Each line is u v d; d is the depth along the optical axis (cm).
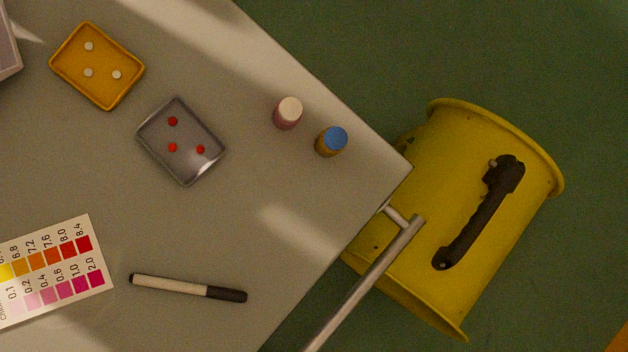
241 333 79.8
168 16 81.1
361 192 83.3
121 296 78.0
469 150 139.6
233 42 82.1
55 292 76.8
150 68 80.4
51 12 79.0
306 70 83.4
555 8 185.8
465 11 181.5
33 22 78.6
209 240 80.0
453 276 135.7
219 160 80.9
